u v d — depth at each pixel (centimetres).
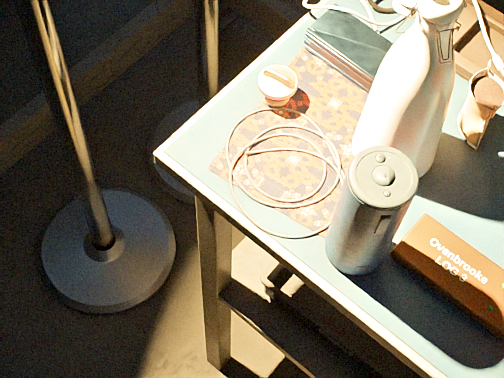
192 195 202.6
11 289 192.4
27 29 124.0
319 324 136.1
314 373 138.2
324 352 140.0
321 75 112.0
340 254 94.5
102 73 206.5
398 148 97.7
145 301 191.4
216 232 123.2
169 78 222.5
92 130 214.0
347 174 83.9
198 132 107.4
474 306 94.8
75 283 190.3
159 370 183.8
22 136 195.9
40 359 184.5
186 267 196.0
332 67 112.2
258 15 217.9
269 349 186.7
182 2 215.9
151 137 211.1
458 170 105.4
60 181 206.5
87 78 202.6
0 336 186.9
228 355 181.2
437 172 105.2
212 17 163.3
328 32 110.8
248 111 109.1
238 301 144.2
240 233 200.6
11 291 192.2
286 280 145.8
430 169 105.4
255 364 184.9
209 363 184.8
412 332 94.8
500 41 114.7
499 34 115.3
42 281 193.5
